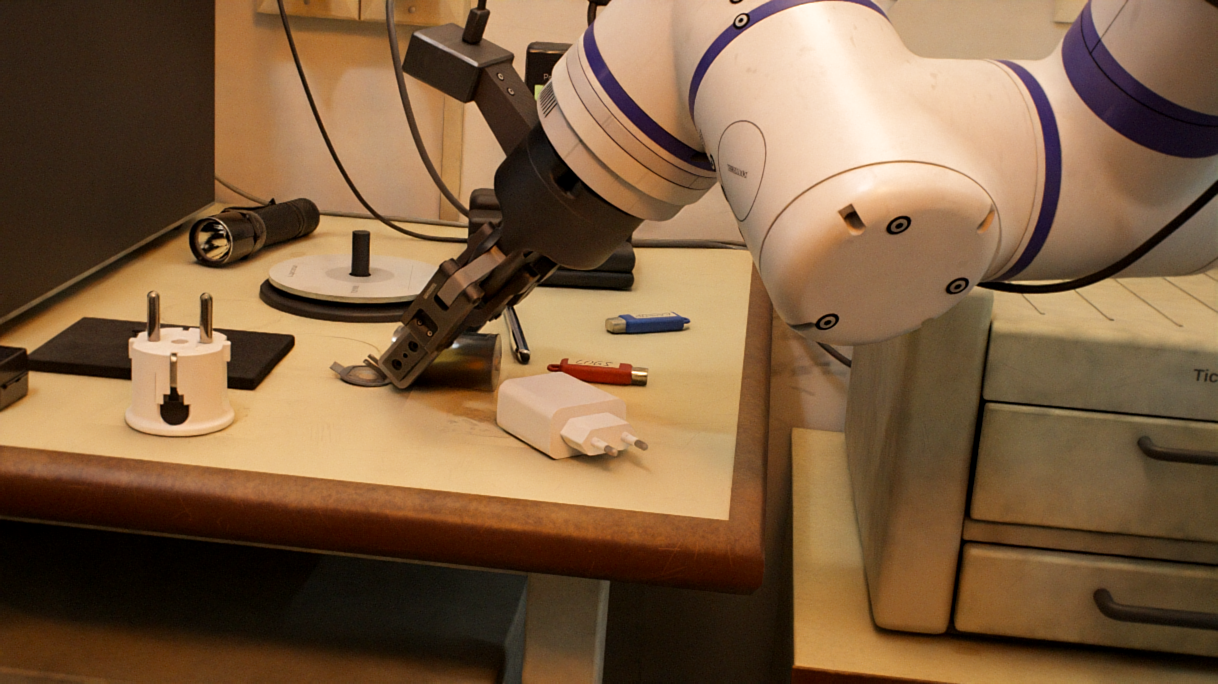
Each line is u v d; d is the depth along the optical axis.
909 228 0.655
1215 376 0.935
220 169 1.388
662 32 0.760
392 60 1.219
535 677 0.862
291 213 1.231
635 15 0.771
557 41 1.330
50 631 0.890
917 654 0.982
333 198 1.385
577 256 0.840
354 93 1.359
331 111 1.365
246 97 1.369
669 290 1.182
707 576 0.752
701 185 0.810
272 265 1.172
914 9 1.294
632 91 0.773
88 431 0.819
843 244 0.651
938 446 0.960
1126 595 0.970
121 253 1.114
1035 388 0.946
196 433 0.821
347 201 1.384
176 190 1.208
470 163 1.364
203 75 1.243
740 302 1.163
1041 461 0.954
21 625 0.895
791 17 0.705
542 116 0.812
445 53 0.841
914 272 0.678
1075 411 0.947
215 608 0.931
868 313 0.692
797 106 0.678
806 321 0.685
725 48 0.716
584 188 0.814
